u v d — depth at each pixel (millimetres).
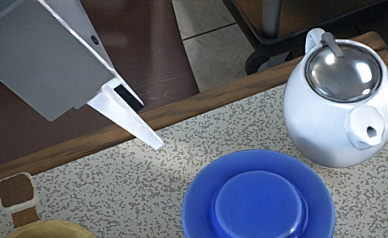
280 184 774
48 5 468
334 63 807
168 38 1332
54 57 492
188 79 1294
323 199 776
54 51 489
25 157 905
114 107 570
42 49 485
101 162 898
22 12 463
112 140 912
